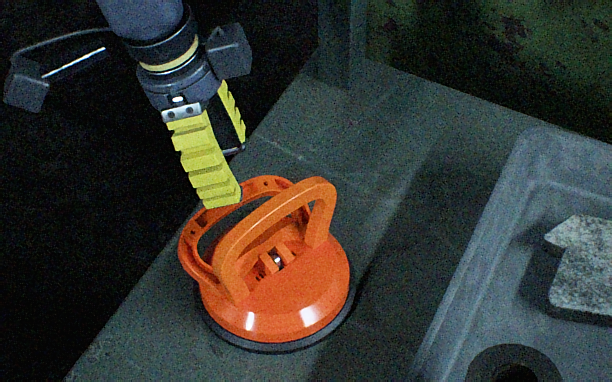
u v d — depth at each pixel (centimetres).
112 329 93.7
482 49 122.5
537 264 96.7
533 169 100.9
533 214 99.8
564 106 122.7
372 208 100.8
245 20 192.8
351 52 106.0
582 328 92.9
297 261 93.8
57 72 80.8
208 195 84.4
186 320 94.2
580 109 121.9
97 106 181.6
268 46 189.1
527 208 100.2
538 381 80.8
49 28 192.1
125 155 175.5
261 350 91.6
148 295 95.6
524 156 99.1
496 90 125.6
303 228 95.2
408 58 128.4
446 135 105.7
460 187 102.1
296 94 108.9
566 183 101.1
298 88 109.4
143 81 80.8
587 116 122.2
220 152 83.1
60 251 165.0
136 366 91.7
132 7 76.2
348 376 90.9
